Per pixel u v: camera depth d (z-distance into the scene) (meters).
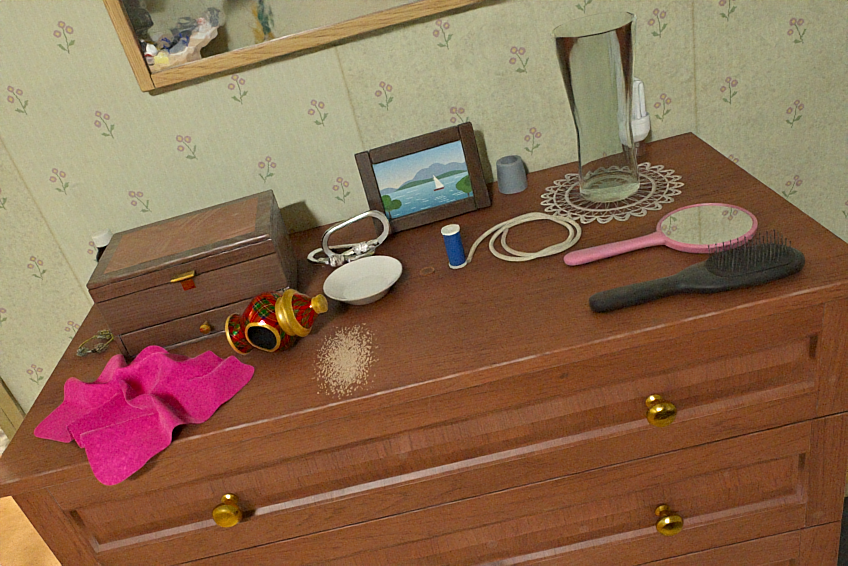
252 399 0.804
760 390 0.820
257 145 1.110
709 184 0.977
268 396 0.801
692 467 0.862
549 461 0.841
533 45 1.065
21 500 0.813
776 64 1.105
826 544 0.950
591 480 0.861
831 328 0.774
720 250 0.825
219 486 0.830
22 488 0.789
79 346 1.000
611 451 0.840
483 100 1.100
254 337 0.862
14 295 1.207
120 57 1.032
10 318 1.228
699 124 1.144
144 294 0.901
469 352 0.781
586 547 0.923
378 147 1.043
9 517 2.151
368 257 0.982
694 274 0.773
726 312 0.739
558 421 0.813
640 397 0.804
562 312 0.803
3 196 1.121
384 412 0.787
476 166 1.058
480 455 0.839
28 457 0.812
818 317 0.765
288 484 0.831
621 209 0.977
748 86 1.119
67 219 1.147
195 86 1.059
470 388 0.779
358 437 0.802
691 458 0.855
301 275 1.039
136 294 0.900
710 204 0.909
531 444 0.836
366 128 1.109
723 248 0.782
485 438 0.818
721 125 1.147
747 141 1.164
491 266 0.929
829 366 0.800
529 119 1.120
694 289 0.763
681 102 1.124
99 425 0.818
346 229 1.140
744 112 1.139
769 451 0.858
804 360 0.803
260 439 0.794
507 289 0.872
